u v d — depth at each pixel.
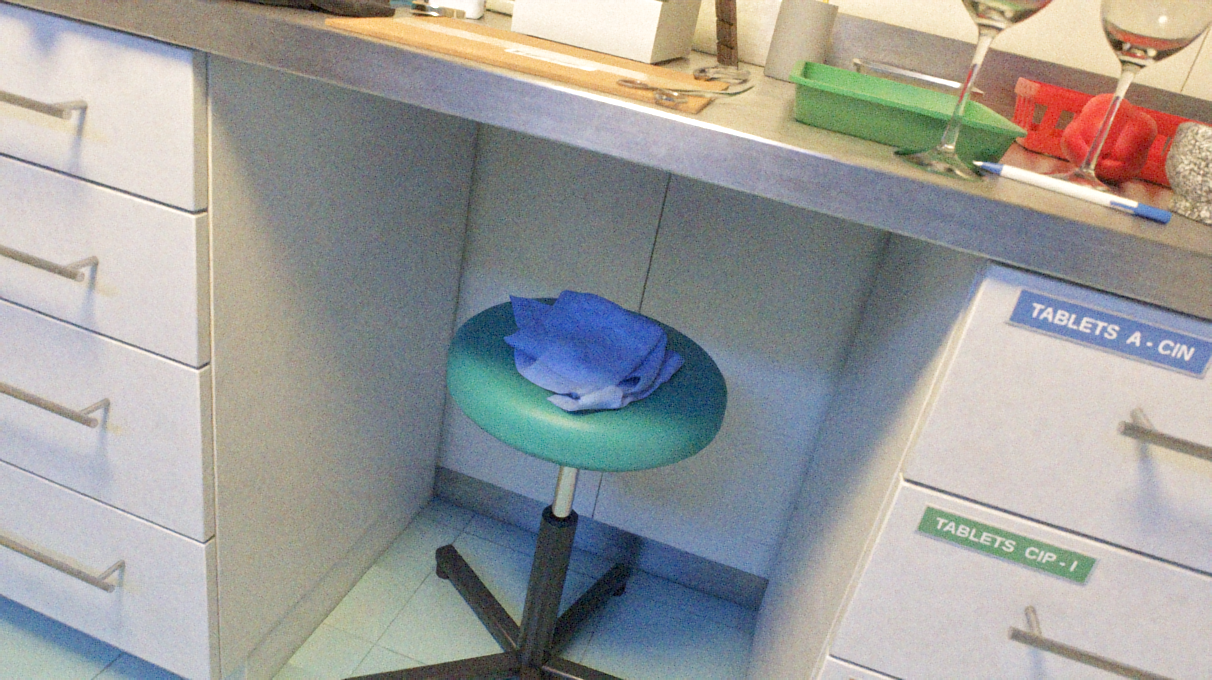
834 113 0.624
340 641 1.171
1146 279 0.503
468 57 0.589
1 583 0.986
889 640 0.663
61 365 0.812
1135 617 0.598
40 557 0.876
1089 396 0.549
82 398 0.821
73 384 0.817
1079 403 0.552
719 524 1.367
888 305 0.940
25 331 0.809
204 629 0.904
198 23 0.617
